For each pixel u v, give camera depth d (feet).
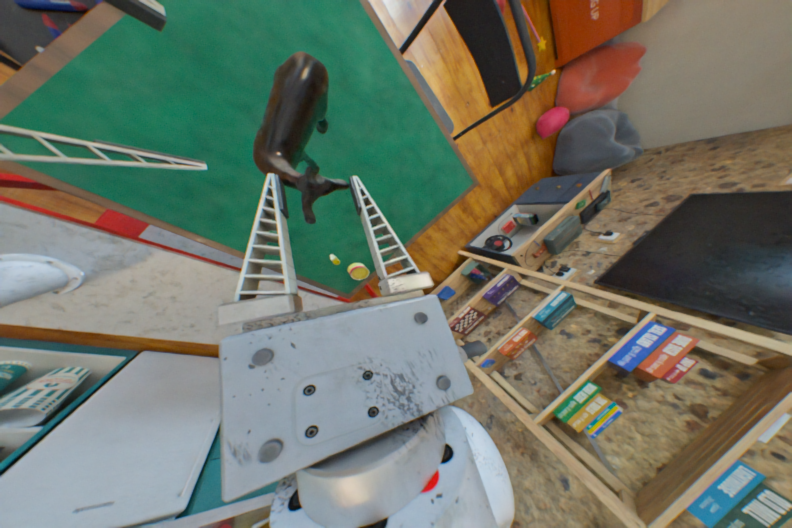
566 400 2.698
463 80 3.851
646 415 2.787
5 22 1.233
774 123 4.266
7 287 1.037
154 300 1.581
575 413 2.588
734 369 2.625
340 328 0.237
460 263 6.399
